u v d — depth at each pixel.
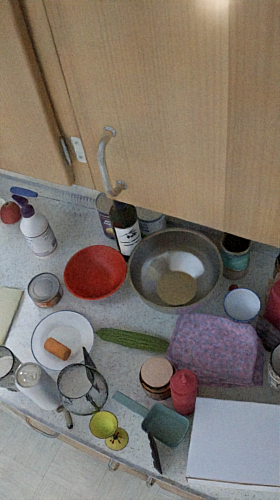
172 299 1.075
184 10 0.348
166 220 1.204
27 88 0.520
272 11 0.314
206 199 0.550
